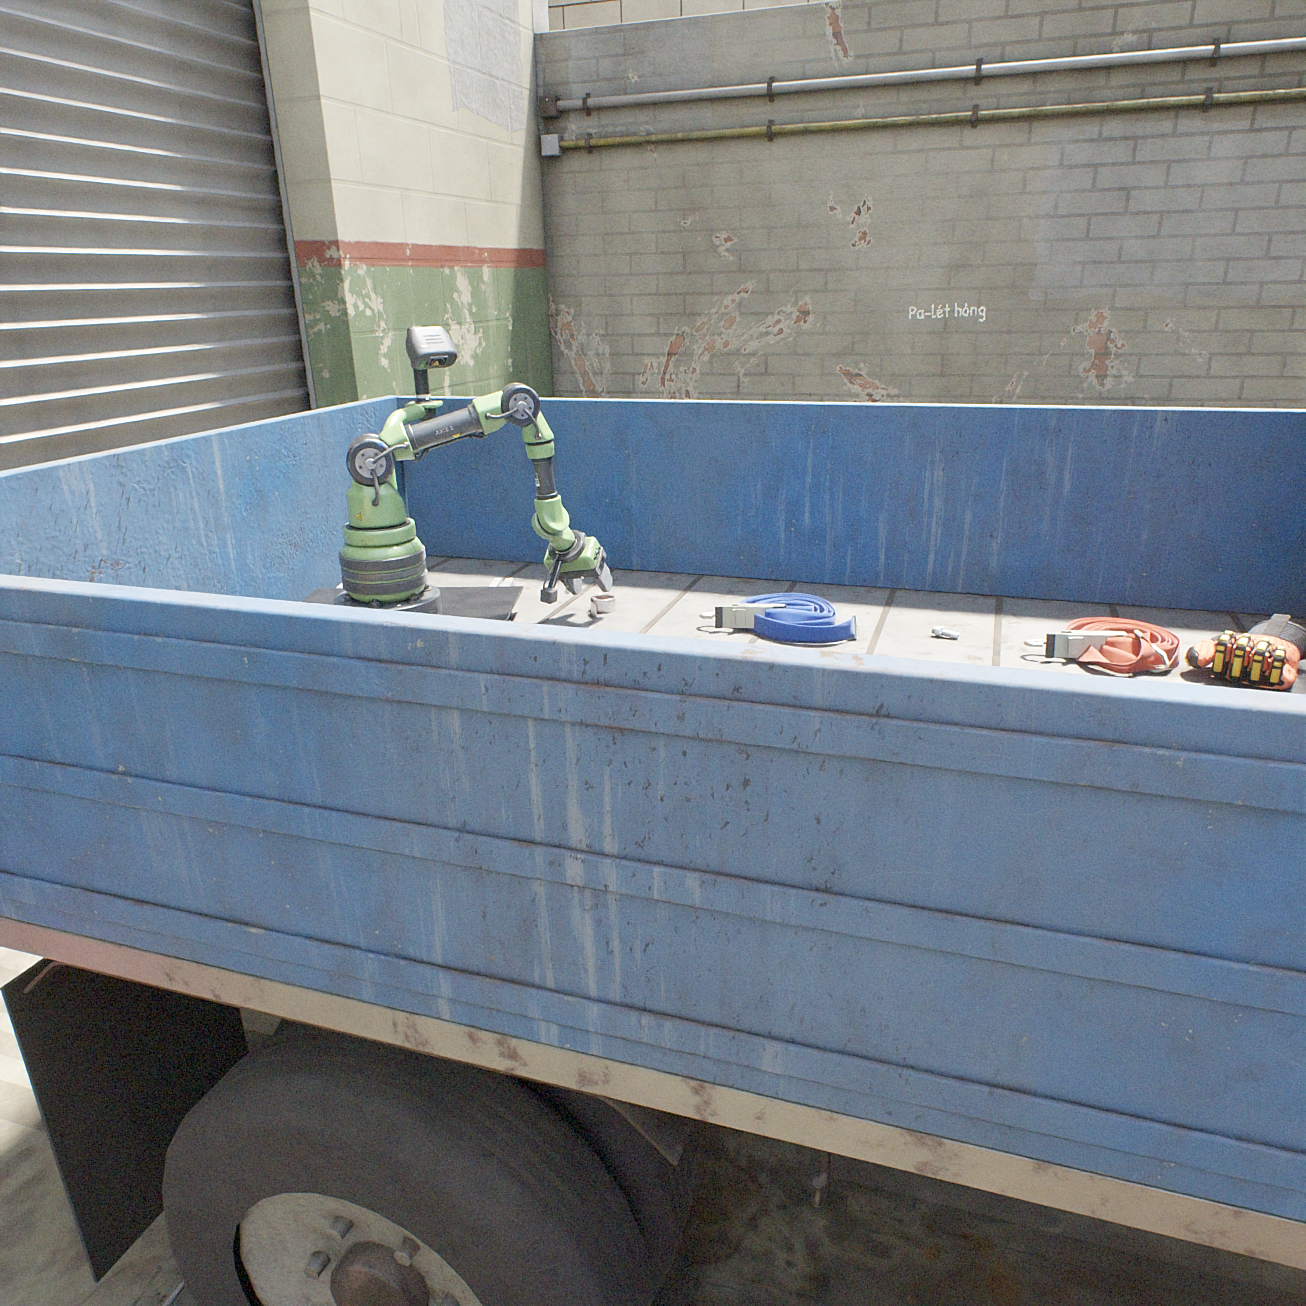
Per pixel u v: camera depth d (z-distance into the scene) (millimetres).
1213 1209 672
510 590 1881
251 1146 1034
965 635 1733
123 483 1553
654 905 735
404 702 744
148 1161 1325
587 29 3669
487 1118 1004
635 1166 1120
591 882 739
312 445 1971
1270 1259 671
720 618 1770
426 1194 967
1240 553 1770
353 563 1627
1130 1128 663
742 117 3604
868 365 3765
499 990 810
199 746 831
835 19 3403
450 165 3288
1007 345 3586
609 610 1898
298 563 1967
